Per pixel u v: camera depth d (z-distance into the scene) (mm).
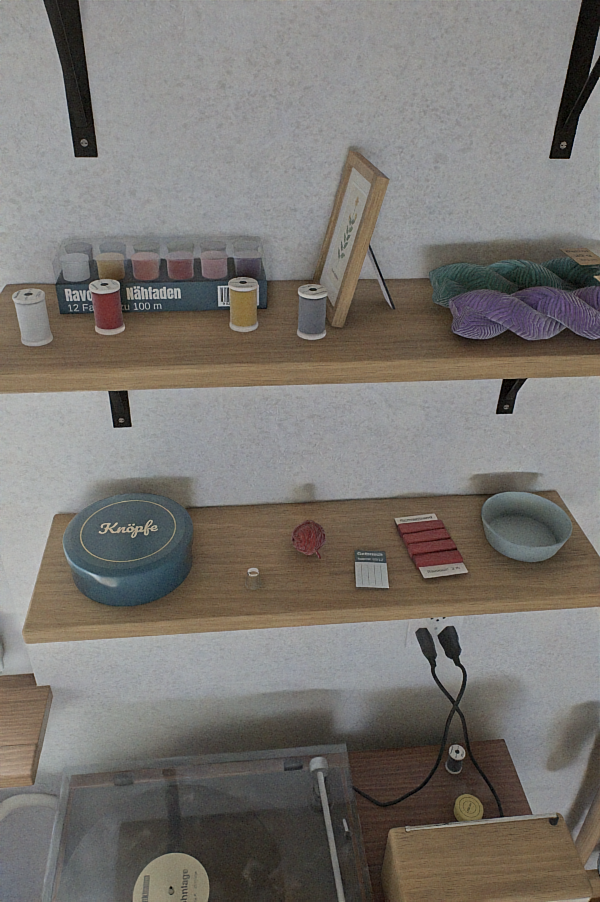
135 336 654
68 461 885
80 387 607
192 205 728
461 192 750
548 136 728
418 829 962
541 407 916
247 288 645
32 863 1395
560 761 1392
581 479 991
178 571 809
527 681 1237
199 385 618
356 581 829
